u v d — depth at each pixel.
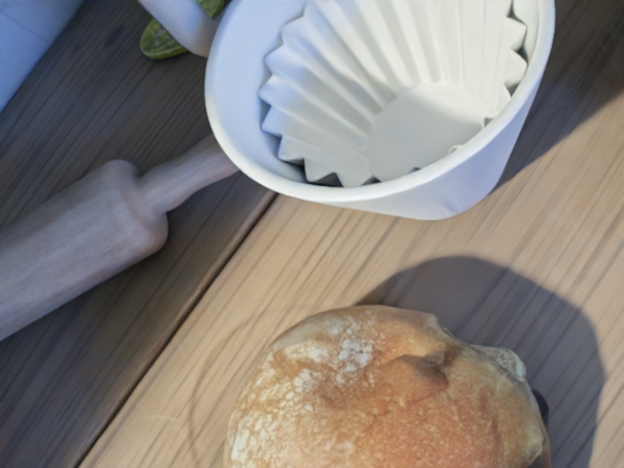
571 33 0.255
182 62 0.339
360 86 0.256
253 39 0.230
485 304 0.234
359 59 0.253
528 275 0.231
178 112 0.328
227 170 0.274
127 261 0.284
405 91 0.265
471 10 0.223
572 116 0.244
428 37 0.246
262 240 0.281
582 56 0.250
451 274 0.243
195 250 0.294
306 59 0.241
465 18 0.226
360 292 0.255
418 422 0.172
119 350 0.293
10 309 0.290
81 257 0.277
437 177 0.173
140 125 0.336
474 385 0.181
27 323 0.304
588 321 0.217
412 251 0.252
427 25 0.243
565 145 0.241
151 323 0.291
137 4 0.374
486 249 0.241
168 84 0.338
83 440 0.285
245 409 0.197
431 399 0.177
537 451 0.180
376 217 0.263
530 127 0.249
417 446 0.169
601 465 0.200
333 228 0.269
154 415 0.274
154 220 0.286
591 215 0.229
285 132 0.230
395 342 0.196
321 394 0.184
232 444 0.196
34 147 0.367
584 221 0.229
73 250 0.276
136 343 0.290
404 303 0.247
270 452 0.180
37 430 0.297
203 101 0.323
